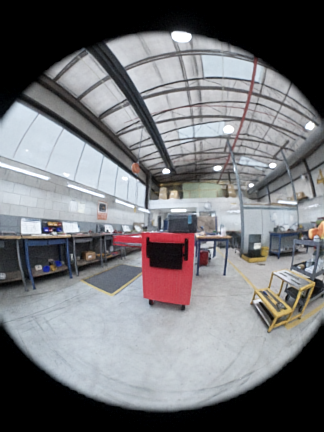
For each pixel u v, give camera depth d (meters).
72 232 1.958
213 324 0.799
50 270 1.283
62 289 1.156
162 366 0.359
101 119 2.532
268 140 3.463
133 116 2.990
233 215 5.570
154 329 0.811
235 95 1.832
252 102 1.862
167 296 1.134
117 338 0.622
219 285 1.678
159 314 1.070
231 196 6.061
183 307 1.106
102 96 1.730
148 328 0.822
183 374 0.267
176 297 1.103
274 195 5.625
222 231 2.153
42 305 0.613
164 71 1.261
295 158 2.122
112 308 1.088
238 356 0.296
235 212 5.540
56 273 1.588
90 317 0.815
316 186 1.576
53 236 1.347
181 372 0.289
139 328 0.811
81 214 2.527
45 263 1.423
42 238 1.142
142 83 1.636
